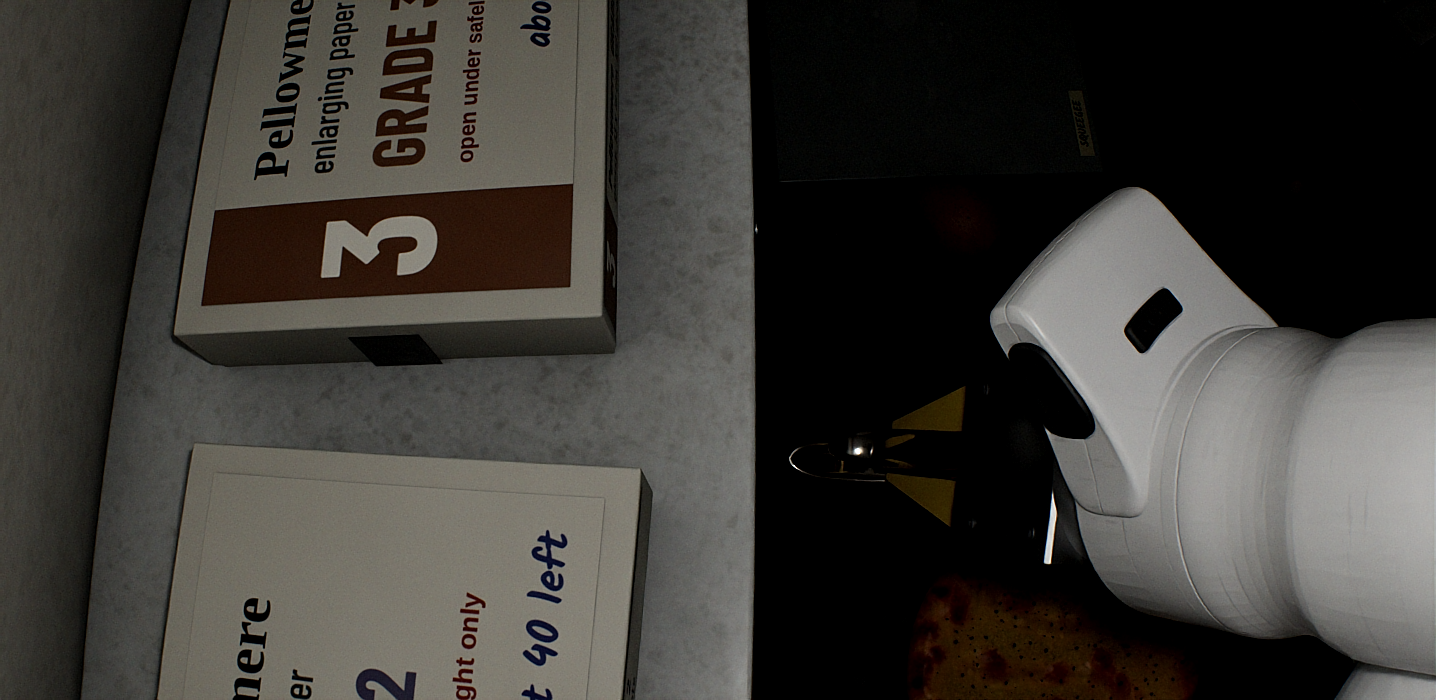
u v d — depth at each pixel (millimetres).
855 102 923
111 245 445
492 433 412
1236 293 312
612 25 419
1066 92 896
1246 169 1242
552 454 406
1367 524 221
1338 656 1471
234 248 405
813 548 836
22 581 382
